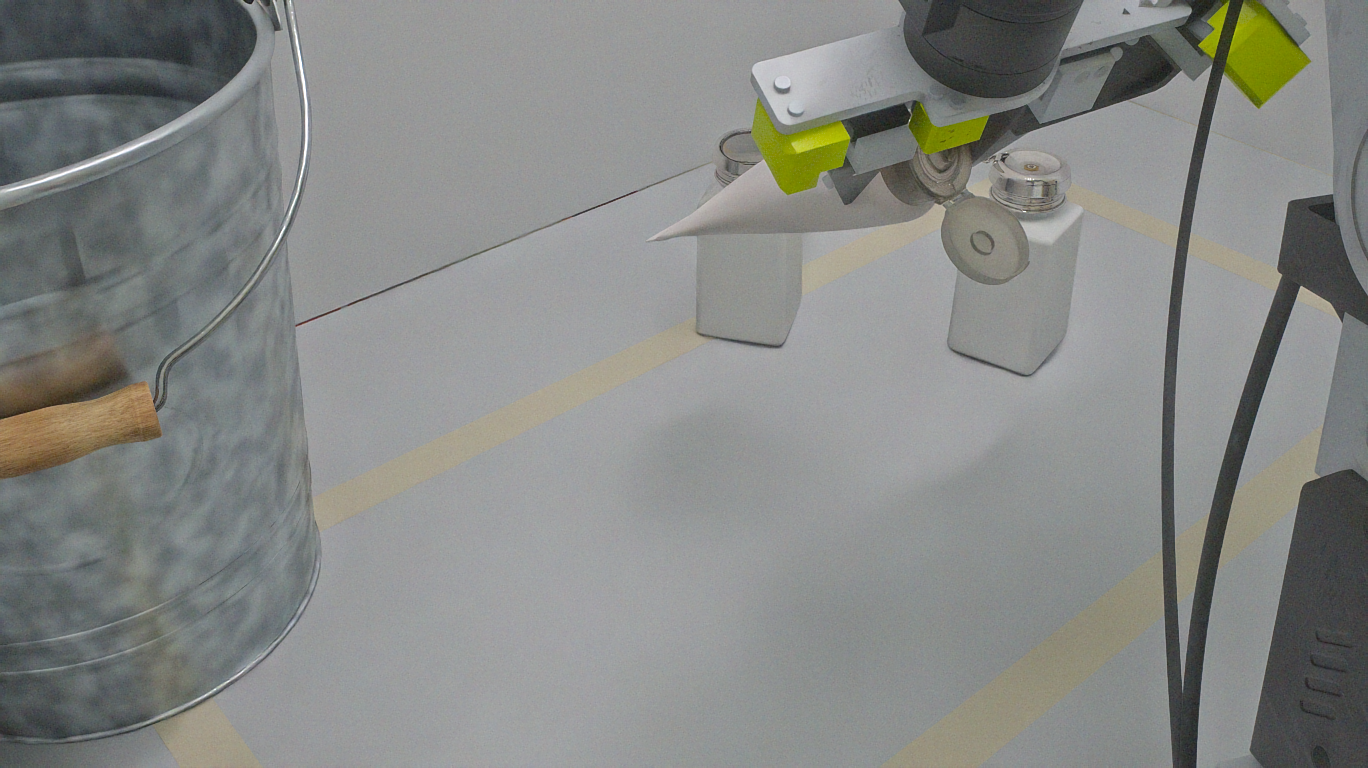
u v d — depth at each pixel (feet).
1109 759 1.858
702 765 1.862
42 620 1.739
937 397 2.562
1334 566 0.840
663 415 2.527
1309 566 0.866
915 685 1.976
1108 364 2.645
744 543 2.234
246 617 1.961
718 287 2.657
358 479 2.382
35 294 1.459
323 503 2.329
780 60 1.476
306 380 2.635
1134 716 1.920
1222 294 2.853
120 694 1.871
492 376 2.638
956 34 1.412
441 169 2.866
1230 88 3.428
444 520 2.290
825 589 2.143
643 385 2.606
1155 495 2.319
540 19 2.862
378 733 1.914
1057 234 2.463
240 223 1.671
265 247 1.757
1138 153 3.413
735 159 2.479
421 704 1.958
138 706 1.900
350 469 2.406
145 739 1.907
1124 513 2.281
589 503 2.322
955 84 1.468
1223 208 3.168
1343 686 0.846
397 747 1.893
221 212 1.621
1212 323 2.761
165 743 1.899
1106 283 2.895
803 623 2.082
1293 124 3.332
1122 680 1.976
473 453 2.439
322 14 2.528
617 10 2.987
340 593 2.148
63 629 1.759
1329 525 0.840
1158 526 2.253
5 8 2.002
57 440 1.500
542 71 2.926
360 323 2.802
